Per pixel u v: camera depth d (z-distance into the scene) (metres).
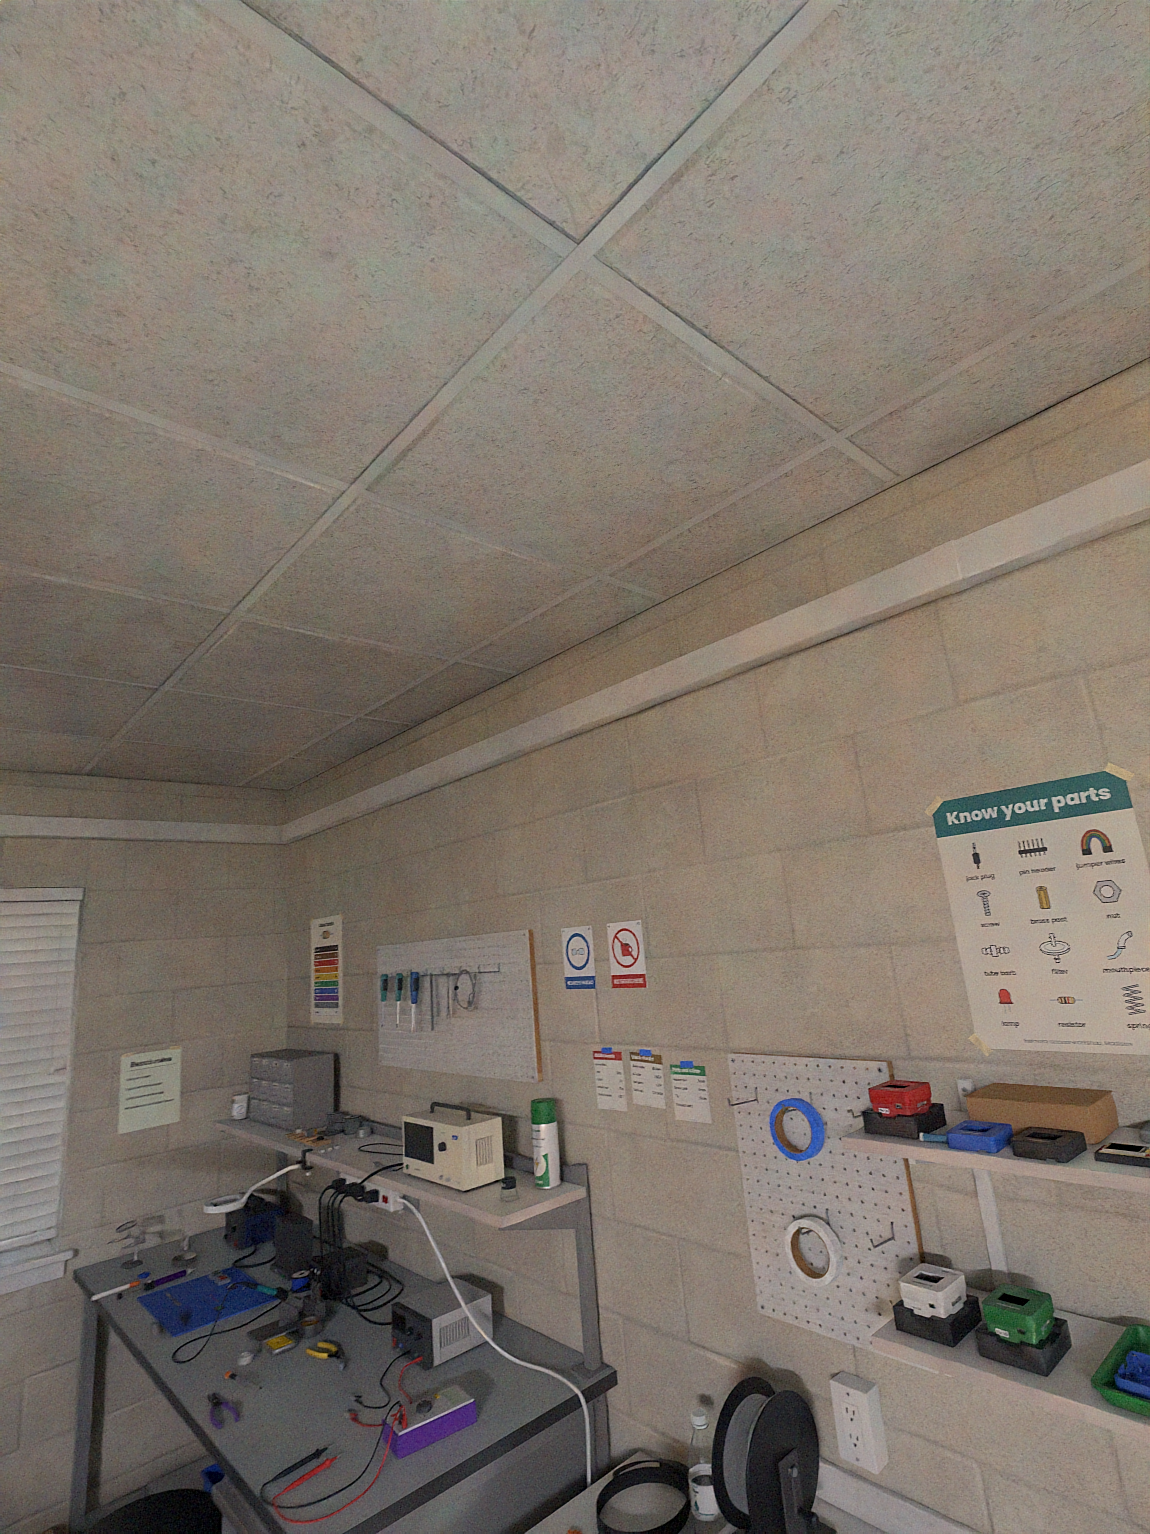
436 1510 1.508
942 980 1.354
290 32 0.705
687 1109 1.734
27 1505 2.525
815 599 1.624
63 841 3.020
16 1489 2.516
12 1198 2.696
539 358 1.110
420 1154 2.065
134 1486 2.712
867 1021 1.447
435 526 1.524
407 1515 1.471
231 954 3.332
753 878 1.668
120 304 0.965
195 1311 2.307
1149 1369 0.985
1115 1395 0.922
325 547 1.563
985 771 1.336
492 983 2.281
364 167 0.823
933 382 1.236
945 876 1.367
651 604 1.968
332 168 0.821
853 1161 1.415
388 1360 1.937
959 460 1.426
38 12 0.670
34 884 2.926
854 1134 1.209
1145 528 1.198
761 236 0.945
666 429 1.288
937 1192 1.324
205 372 1.085
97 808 3.124
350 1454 1.578
